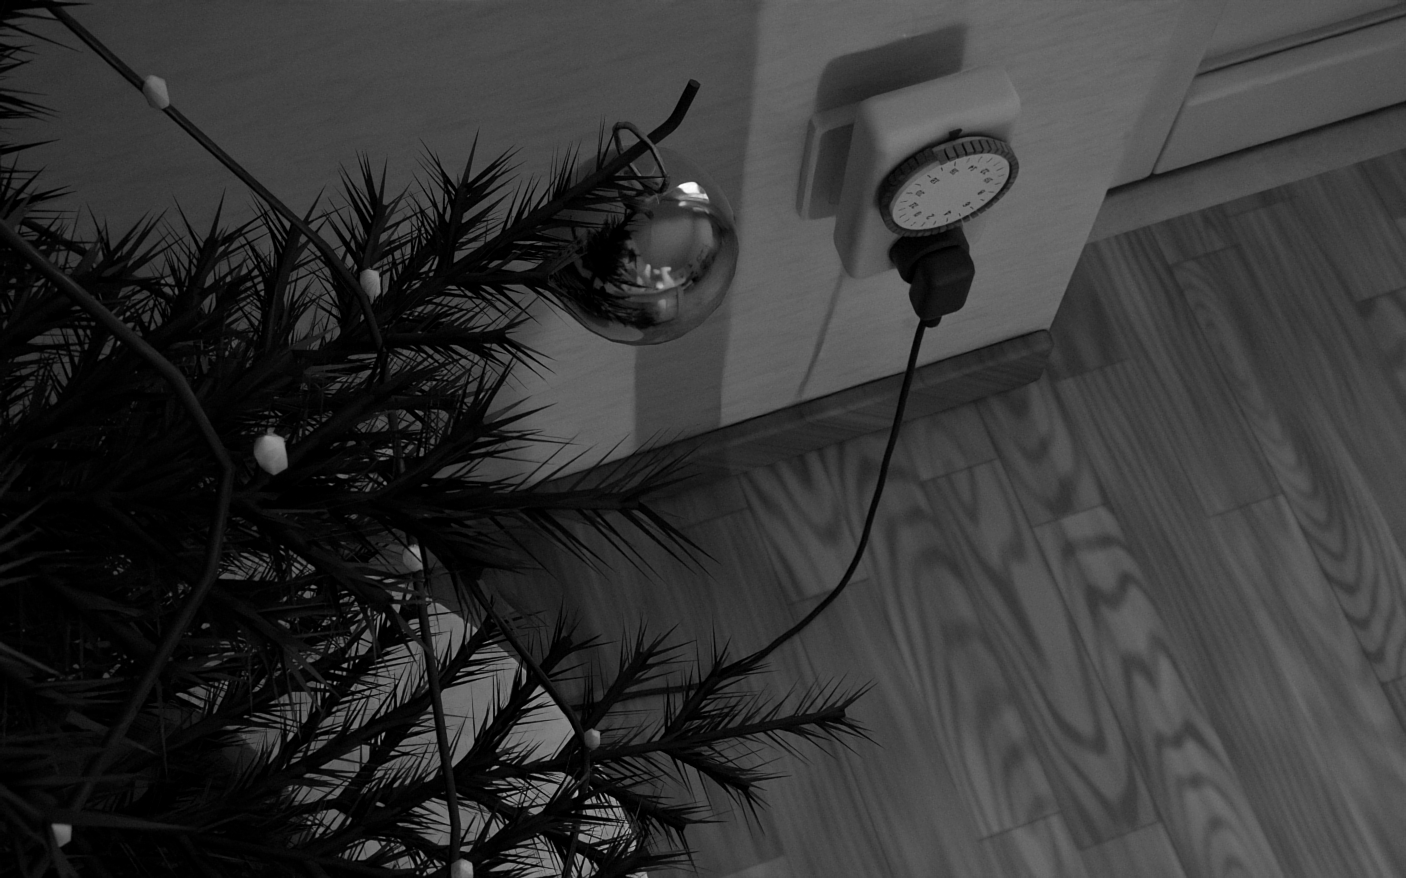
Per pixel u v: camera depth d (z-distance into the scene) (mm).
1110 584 1200
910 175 851
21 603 263
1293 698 1175
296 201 818
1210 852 1133
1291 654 1186
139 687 252
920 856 1125
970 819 1135
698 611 1181
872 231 901
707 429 1175
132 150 751
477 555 273
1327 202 1324
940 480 1224
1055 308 1197
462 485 279
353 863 366
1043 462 1233
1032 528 1214
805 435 1199
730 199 943
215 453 261
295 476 276
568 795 372
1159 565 1207
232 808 363
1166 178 1321
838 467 1225
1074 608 1193
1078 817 1138
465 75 782
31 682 255
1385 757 1162
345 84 760
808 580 1192
